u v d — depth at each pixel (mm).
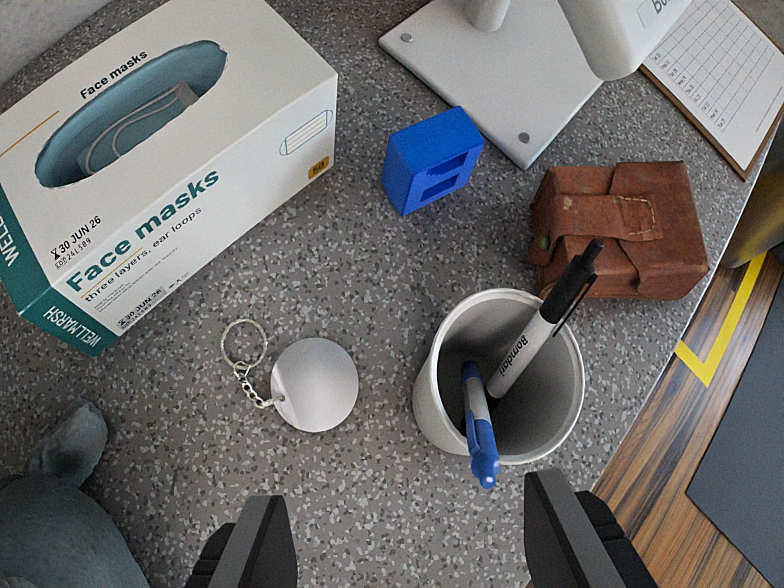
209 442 266
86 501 206
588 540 72
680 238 279
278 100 241
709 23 438
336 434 277
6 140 217
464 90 354
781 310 1401
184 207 238
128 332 279
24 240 203
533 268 324
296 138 270
